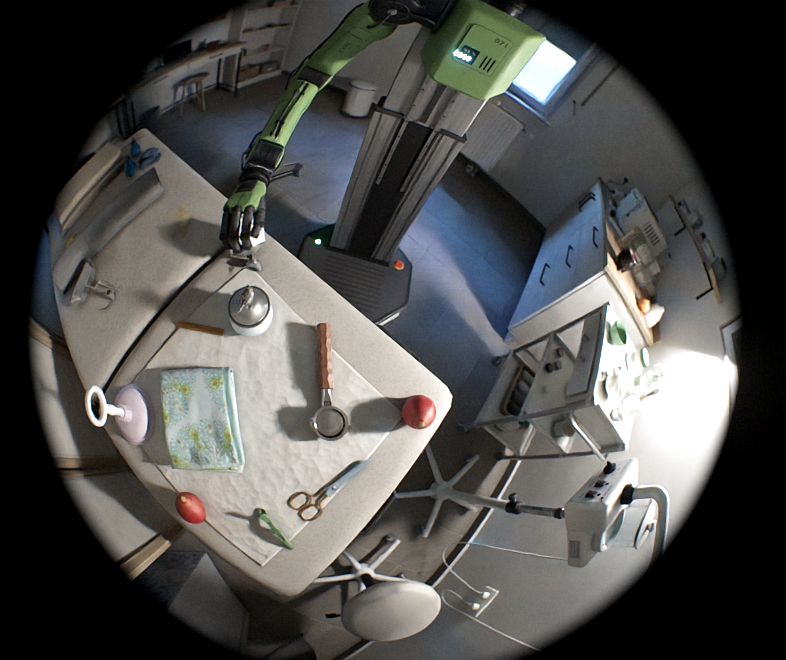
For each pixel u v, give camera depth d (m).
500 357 1.545
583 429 1.079
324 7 1.164
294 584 0.405
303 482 0.512
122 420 0.357
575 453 0.906
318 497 0.509
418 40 0.370
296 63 1.992
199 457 0.422
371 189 0.890
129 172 0.541
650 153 0.927
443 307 1.610
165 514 0.535
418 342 1.493
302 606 0.816
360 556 1.034
